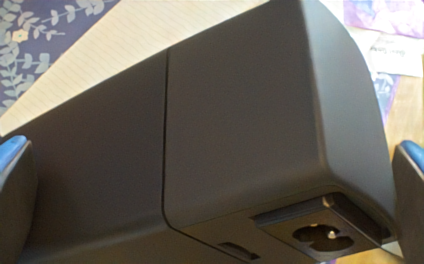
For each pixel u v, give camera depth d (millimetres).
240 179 89
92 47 515
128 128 112
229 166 92
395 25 548
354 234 97
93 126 120
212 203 91
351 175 86
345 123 91
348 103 95
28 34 517
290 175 84
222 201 91
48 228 114
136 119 111
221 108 99
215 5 542
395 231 103
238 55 102
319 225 108
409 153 114
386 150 111
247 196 88
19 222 111
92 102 124
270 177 86
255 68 98
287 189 85
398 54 535
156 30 526
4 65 502
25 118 482
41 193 121
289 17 98
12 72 500
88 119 122
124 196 104
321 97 88
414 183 106
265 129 91
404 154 113
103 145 114
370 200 90
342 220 91
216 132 97
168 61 113
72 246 109
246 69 99
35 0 534
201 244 104
